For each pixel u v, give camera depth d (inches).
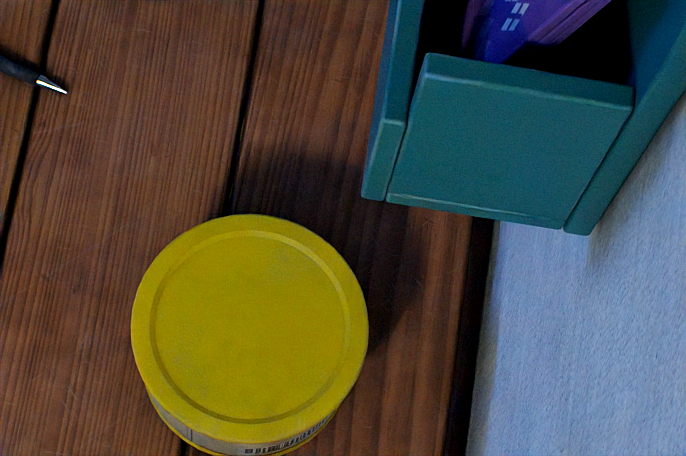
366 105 42.99
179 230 41.64
